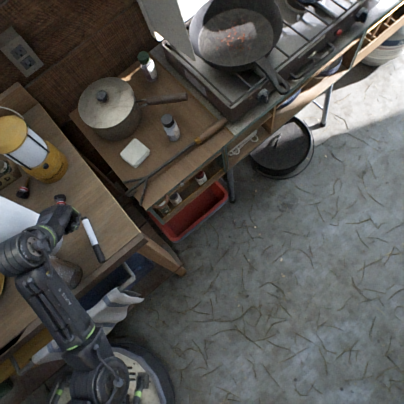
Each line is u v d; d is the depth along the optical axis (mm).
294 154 1668
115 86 996
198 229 1789
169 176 1001
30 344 1305
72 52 1051
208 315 1657
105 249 901
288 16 1050
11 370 1290
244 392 1537
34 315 879
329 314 1576
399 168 1720
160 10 865
